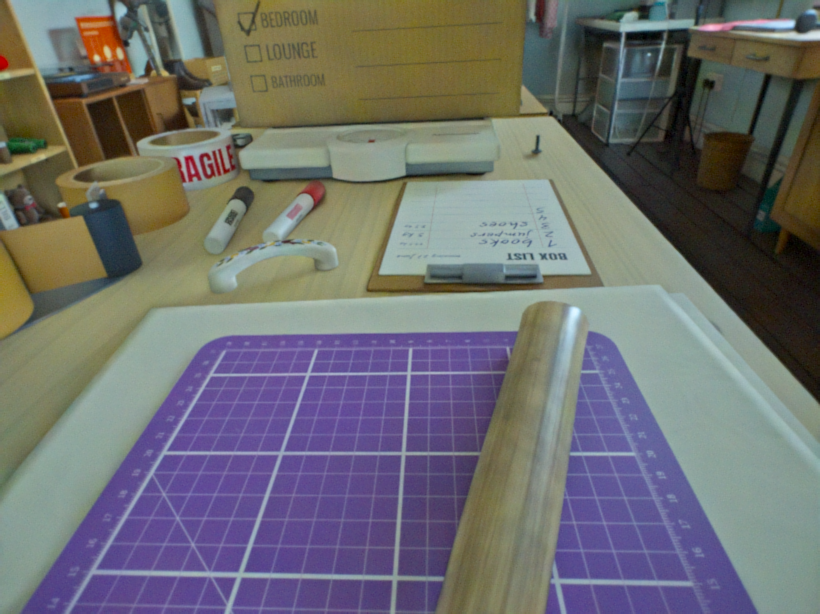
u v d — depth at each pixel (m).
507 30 0.549
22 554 0.171
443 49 0.562
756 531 0.164
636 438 0.197
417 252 0.379
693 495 0.173
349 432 0.208
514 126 0.752
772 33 1.875
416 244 0.392
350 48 0.566
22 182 2.317
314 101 0.599
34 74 2.084
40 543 0.174
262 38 0.566
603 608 0.143
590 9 3.941
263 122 0.615
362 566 0.158
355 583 0.153
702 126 3.184
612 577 0.150
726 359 0.240
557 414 0.178
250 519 0.174
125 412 0.230
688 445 0.196
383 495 0.180
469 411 0.214
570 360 0.205
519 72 0.571
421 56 0.567
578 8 3.943
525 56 4.149
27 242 0.335
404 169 0.544
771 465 0.186
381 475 0.188
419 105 0.595
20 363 0.289
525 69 4.200
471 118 0.601
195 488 0.187
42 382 0.272
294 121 0.612
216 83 3.738
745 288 1.715
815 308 1.588
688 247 2.008
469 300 0.299
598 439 0.197
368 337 0.266
